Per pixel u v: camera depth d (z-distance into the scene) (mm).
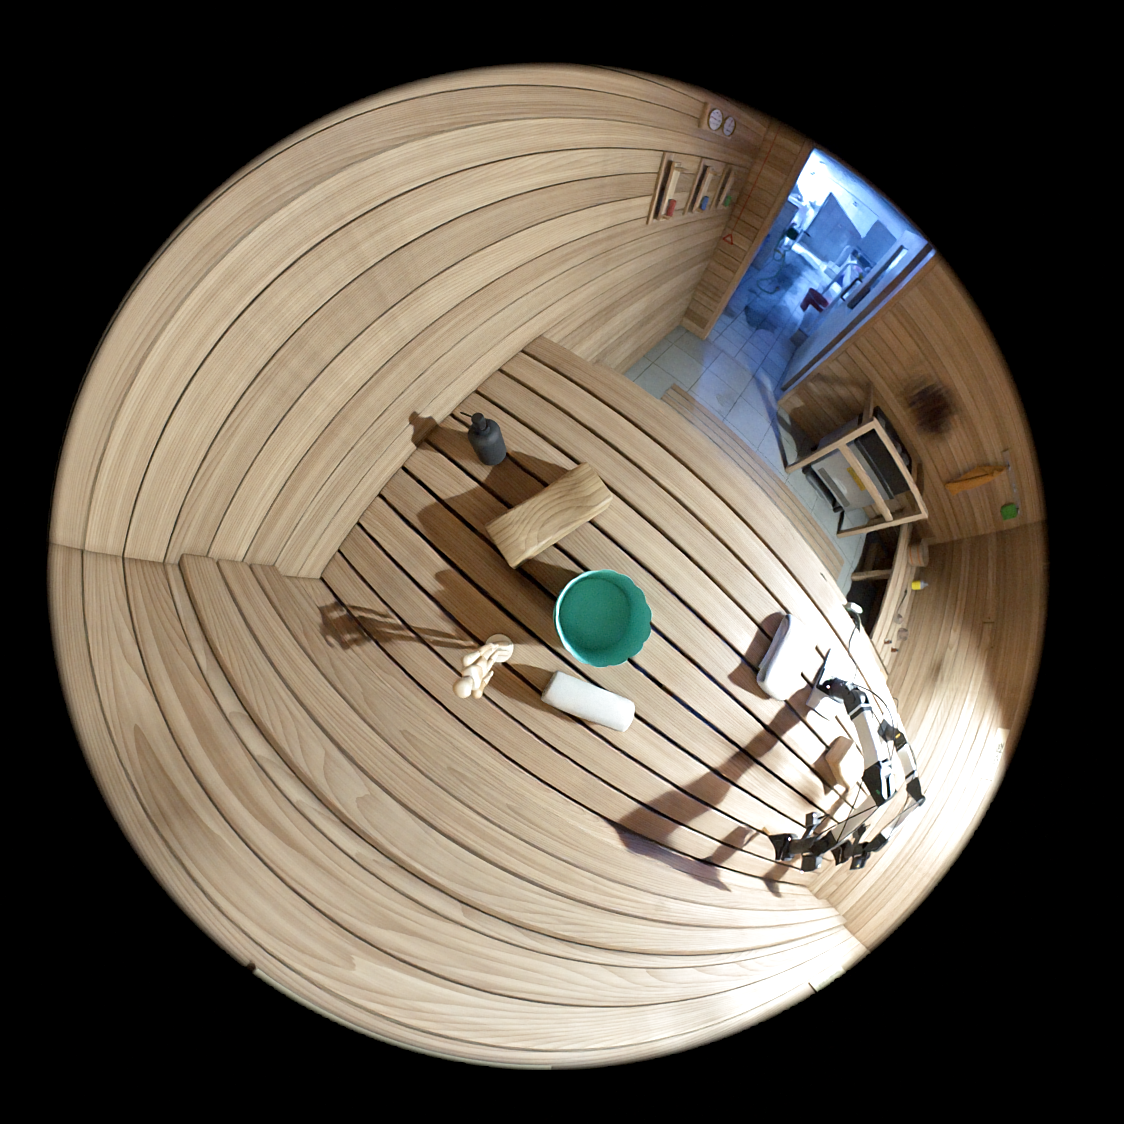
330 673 443
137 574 158
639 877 429
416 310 409
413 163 123
